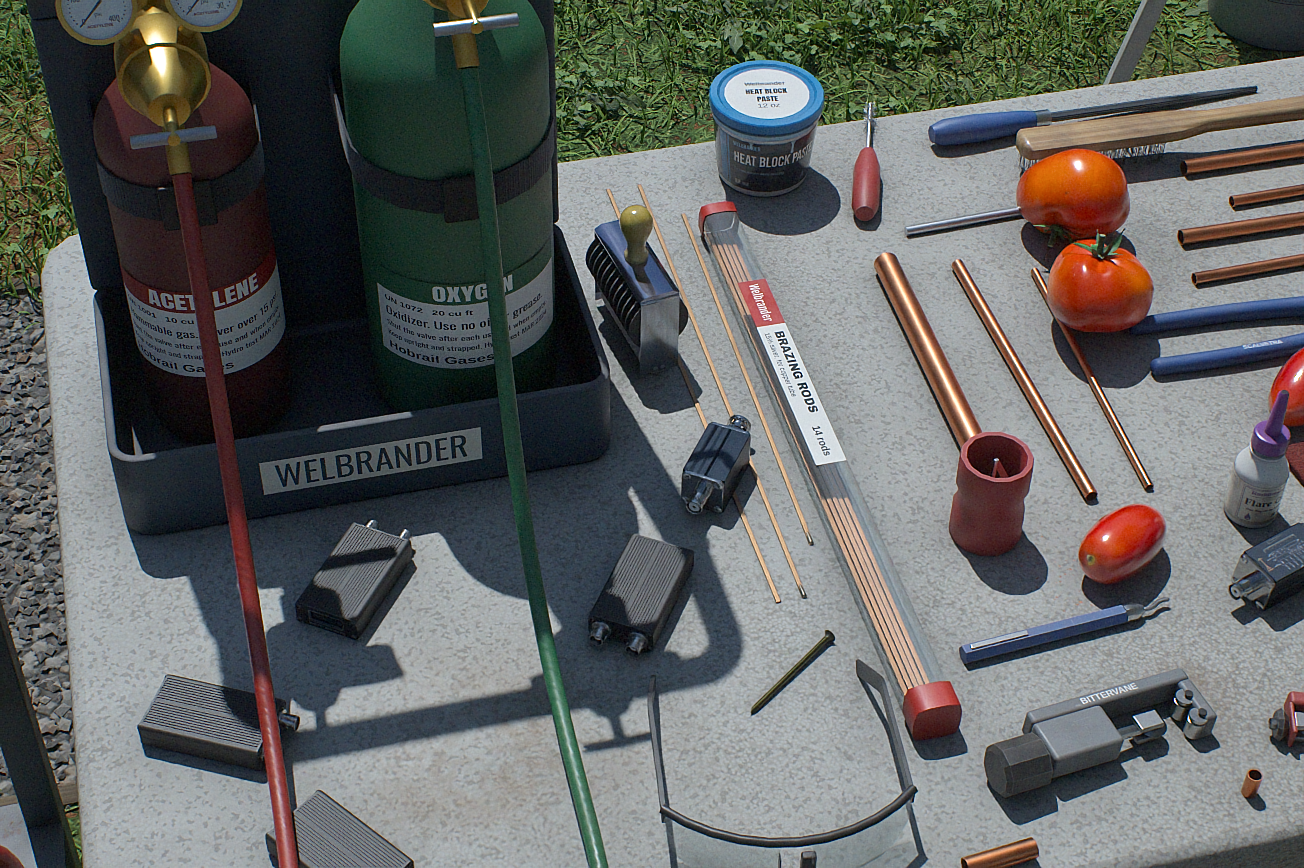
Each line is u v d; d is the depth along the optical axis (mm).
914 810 1295
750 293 1595
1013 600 1418
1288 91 1840
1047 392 1564
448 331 1438
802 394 1516
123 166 1338
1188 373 1580
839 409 1548
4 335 2716
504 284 1422
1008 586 1427
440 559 1438
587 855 1237
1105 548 1398
